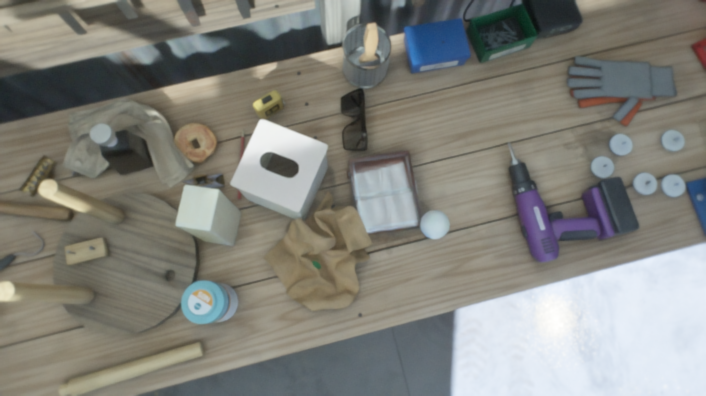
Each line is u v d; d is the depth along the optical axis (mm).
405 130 1213
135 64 1330
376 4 1333
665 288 2011
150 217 1129
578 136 1216
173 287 1098
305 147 1036
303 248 1094
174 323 1110
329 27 1202
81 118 1191
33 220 1155
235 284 1131
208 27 1091
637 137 1217
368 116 1219
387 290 1132
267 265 1141
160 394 1901
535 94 1237
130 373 1058
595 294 2002
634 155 1207
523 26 1253
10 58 1024
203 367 1092
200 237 1078
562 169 1198
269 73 1240
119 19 993
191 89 1228
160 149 1186
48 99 1364
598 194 1116
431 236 1074
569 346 1959
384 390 1915
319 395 1908
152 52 1281
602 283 2012
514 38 1247
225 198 1014
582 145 1211
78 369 1088
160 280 1100
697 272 2026
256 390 1909
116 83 1394
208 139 1172
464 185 1186
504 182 1189
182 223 946
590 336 1968
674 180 1181
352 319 1117
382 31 1153
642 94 1218
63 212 1133
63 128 1203
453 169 1194
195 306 974
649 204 1182
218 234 1002
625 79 1223
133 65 1329
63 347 1097
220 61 1388
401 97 1231
